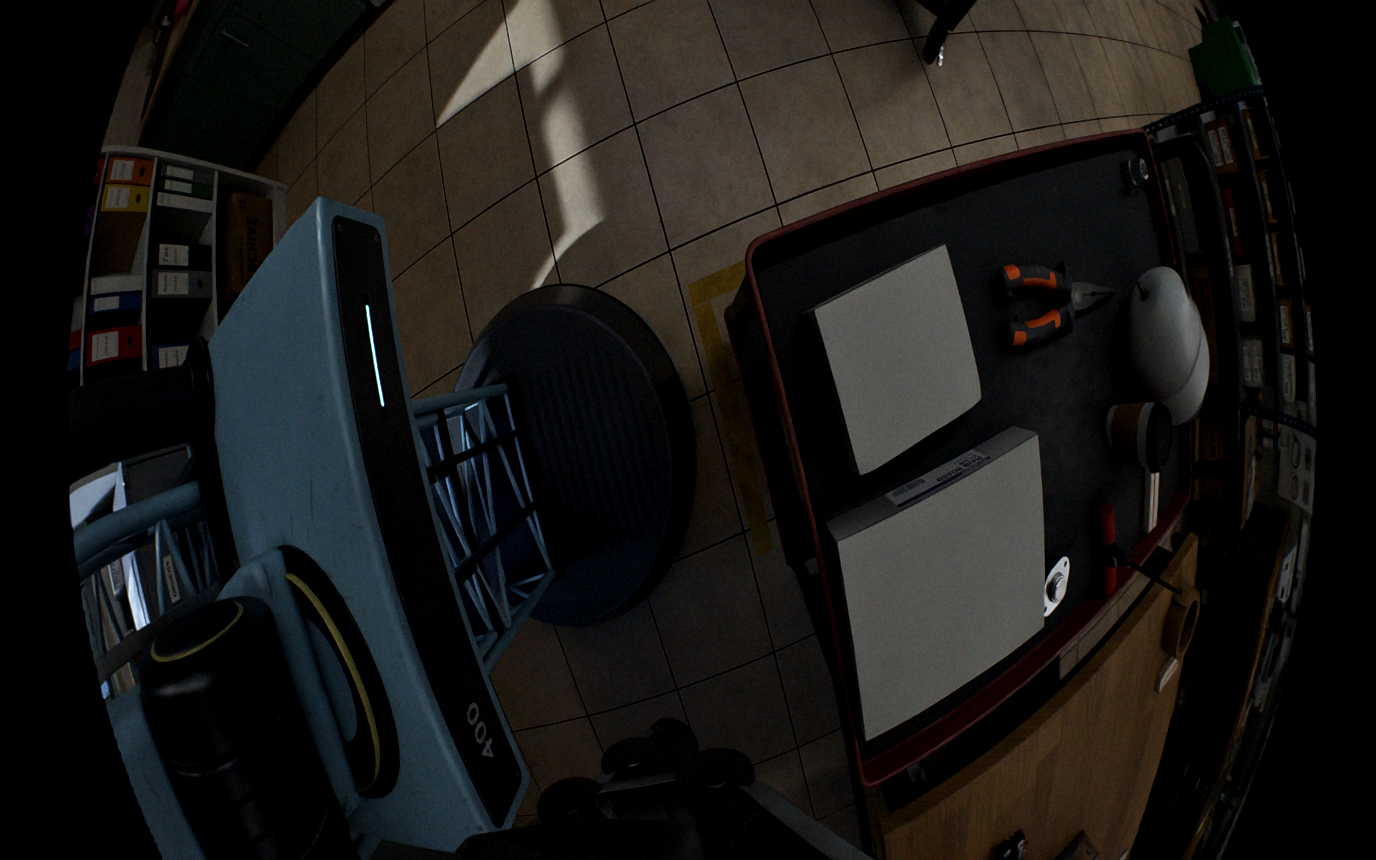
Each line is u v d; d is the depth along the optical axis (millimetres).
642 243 1213
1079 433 422
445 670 252
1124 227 393
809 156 1176
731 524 1265
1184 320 278
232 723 103
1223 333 896
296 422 213
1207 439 993
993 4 1083
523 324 939
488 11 1163
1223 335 899
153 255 494
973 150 1145
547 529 965
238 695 113
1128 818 458
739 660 1297
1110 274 402
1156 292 317
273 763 123
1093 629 1253
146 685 56
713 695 1310
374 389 244
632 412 944
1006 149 1136
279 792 119
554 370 944
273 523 220
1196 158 263
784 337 429
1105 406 417
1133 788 449
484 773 253
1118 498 425
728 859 94
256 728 119
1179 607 387
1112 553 397
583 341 937
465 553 667
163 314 601
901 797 524
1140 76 1026
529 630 1317
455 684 257
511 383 943
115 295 303
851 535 392
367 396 236
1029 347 418
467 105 1194
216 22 481
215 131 824
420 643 235
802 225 391
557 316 935
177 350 638
